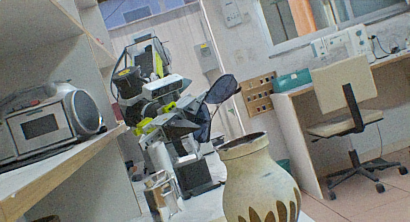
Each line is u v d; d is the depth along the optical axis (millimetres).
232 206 738
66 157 679
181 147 1314
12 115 997
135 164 2470
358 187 3391
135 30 7947
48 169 549
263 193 719
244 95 3842
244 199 725
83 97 1080
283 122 3722
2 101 1040
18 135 996
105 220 1254
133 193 1257
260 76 3897
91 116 1083
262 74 3906
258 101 3904
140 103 1068
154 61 1216
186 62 8038
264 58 3902
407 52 3460
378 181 3379
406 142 4021
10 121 993
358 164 3385
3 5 884
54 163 630
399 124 4019
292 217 736
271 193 720
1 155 1051
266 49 3933
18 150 996
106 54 2009
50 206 1241
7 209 378
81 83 1399
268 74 3902
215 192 1238
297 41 3957
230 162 745
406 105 4017
